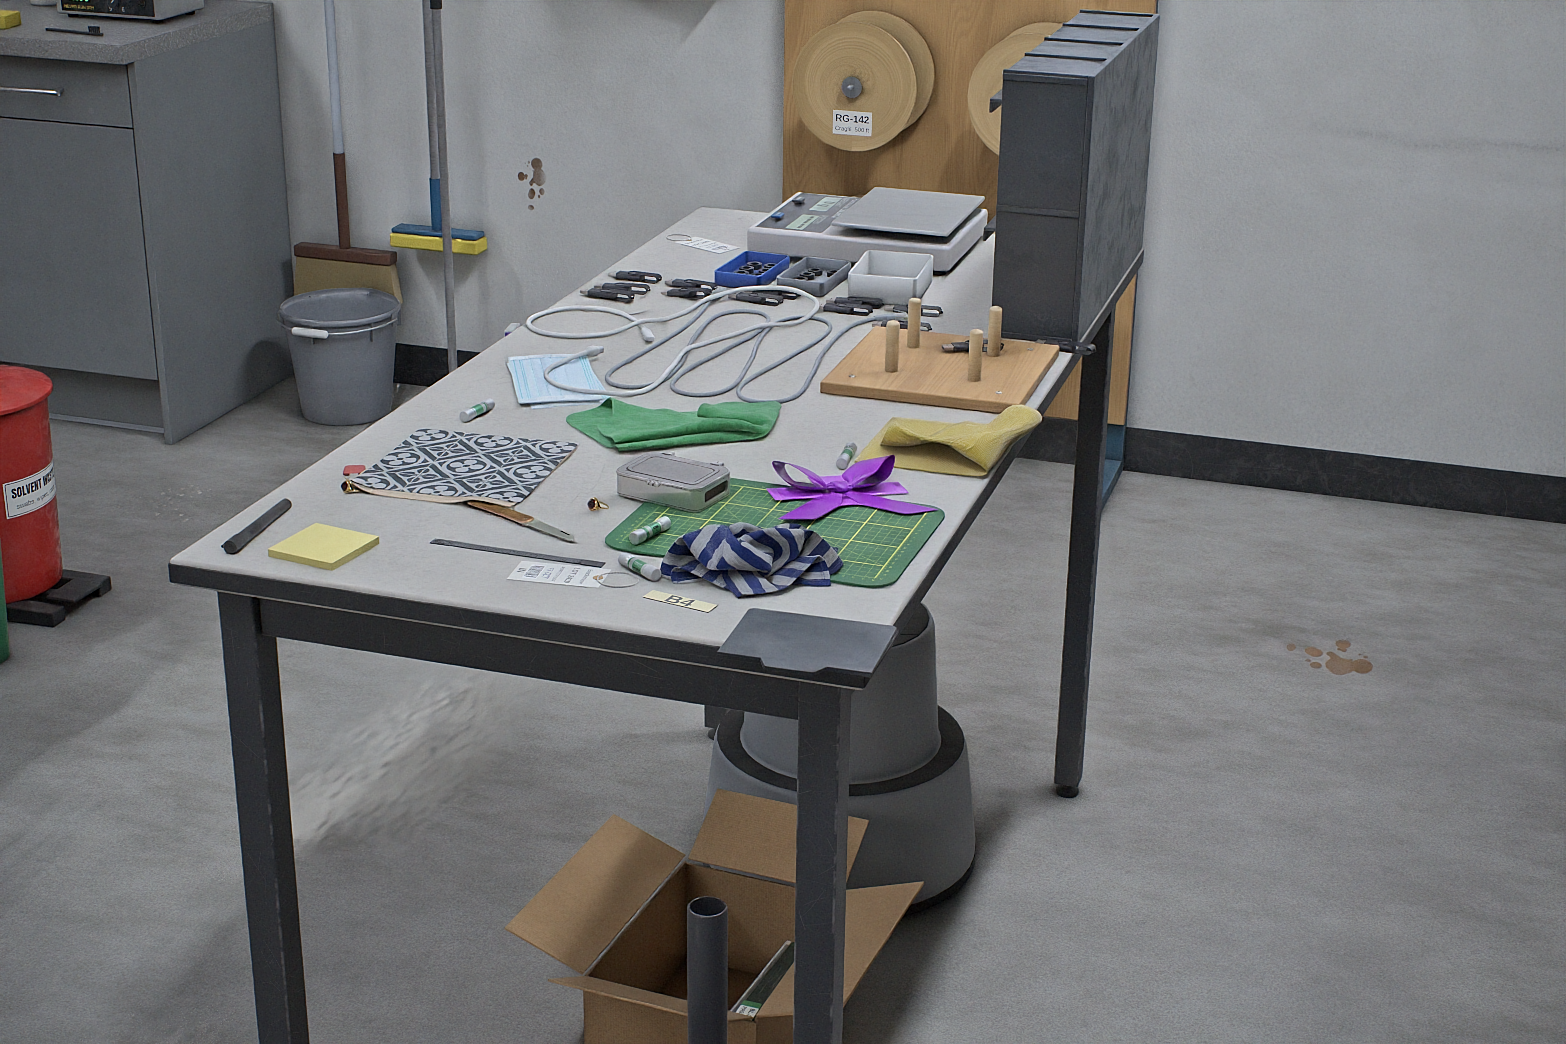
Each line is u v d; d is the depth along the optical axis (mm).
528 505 2255
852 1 4698
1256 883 3300
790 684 1996
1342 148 4537
